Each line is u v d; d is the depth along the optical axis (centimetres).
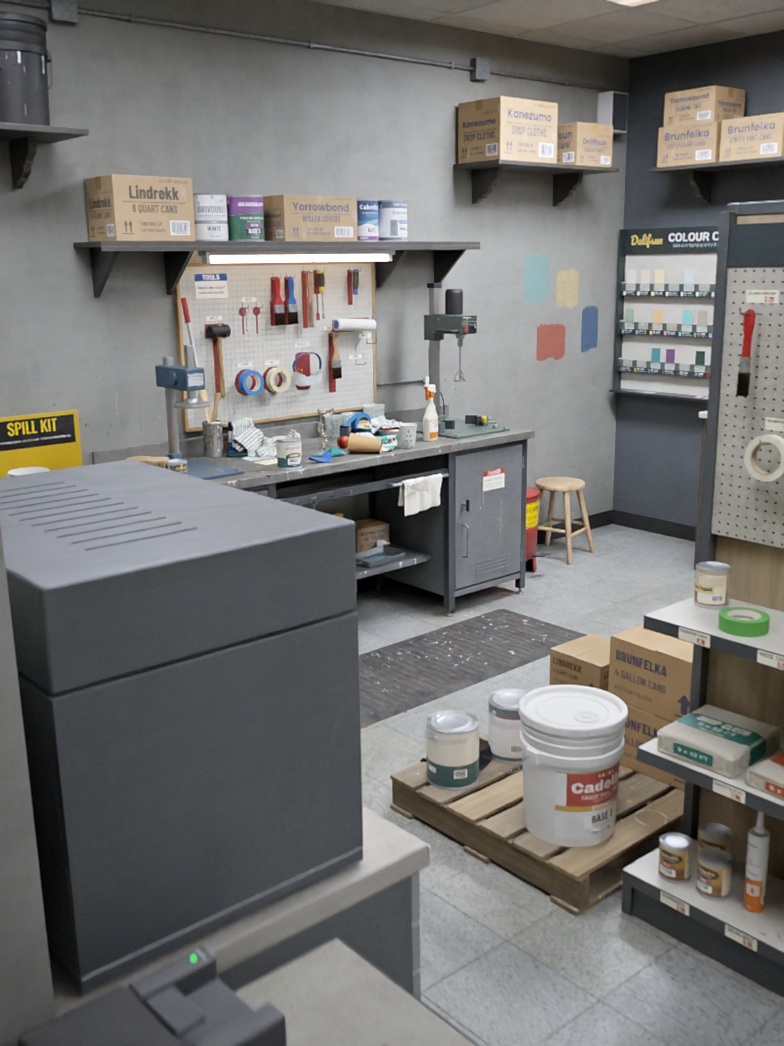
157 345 459.0
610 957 265.2
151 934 125.1
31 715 116.9
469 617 519.8
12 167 403.7
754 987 253.5
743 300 255.5
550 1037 238.2
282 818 135.3
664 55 609.9
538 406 630.0
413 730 395.3
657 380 650.9
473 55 547.3
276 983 119.9
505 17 518.6
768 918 258.7
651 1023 242.1
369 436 501.2
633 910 281.7
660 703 323.6
